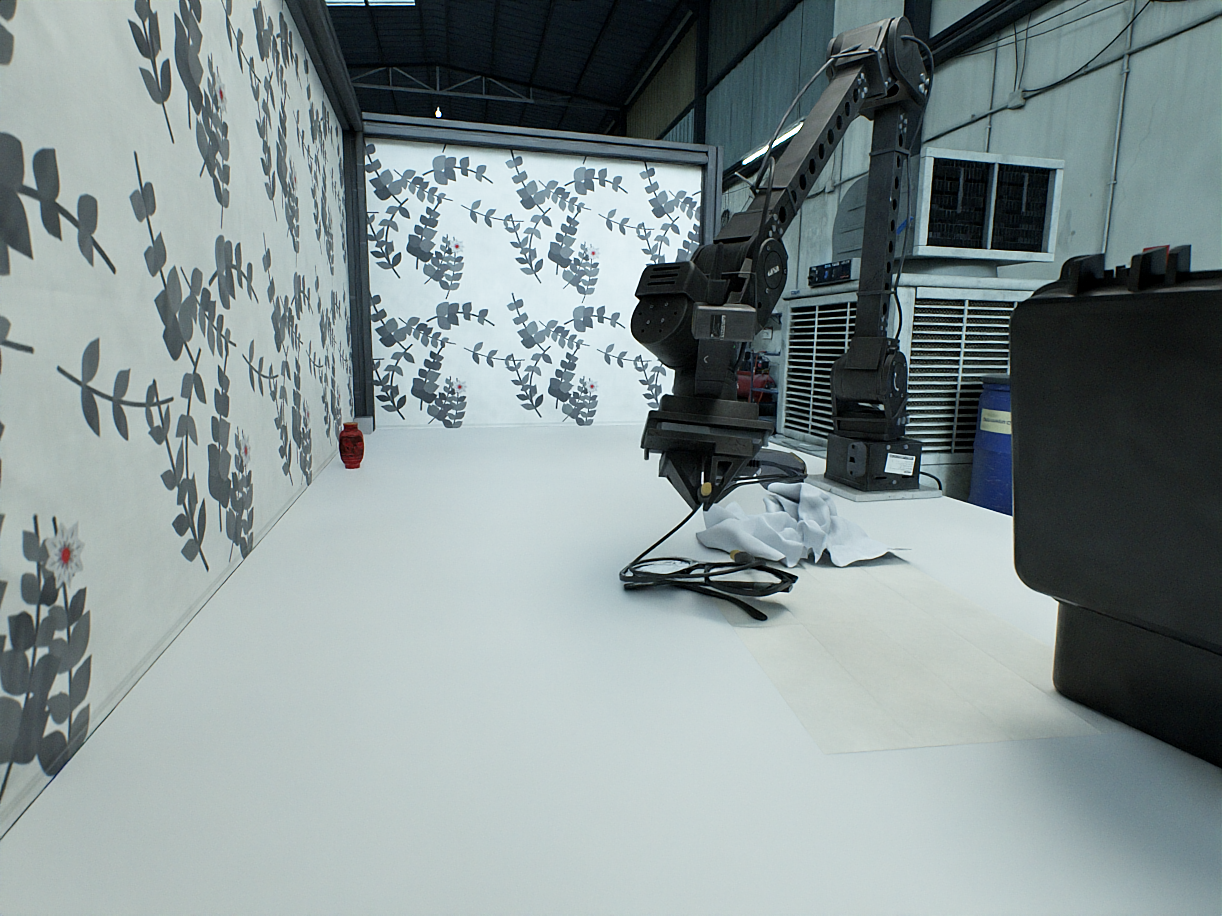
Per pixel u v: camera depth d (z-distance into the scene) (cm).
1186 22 335.8
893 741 33.8
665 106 1170.6
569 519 75.6
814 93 688.0
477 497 85.7
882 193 85.0
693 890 24.4
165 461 43.6
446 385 151.5
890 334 296.0
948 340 300.3
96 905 23.3
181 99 47.9
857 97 74.4
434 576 56.7
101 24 36.3
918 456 88.9
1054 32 410.8
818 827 27.7
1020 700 37.9
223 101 57.7
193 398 48.9
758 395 755.8
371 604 50.5
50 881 24.3
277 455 74.0
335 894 24.0
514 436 141.4
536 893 24.2
